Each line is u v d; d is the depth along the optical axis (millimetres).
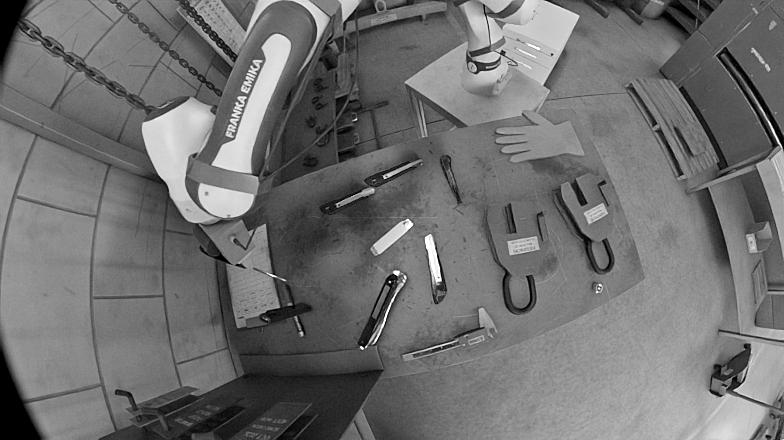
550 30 1133
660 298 1146
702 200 1332
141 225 260
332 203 491
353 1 169
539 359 1108
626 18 2144
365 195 496
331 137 1025
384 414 1027
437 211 490
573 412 977
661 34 2111
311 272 458
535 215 434
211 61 524
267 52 125
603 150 1469
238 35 617
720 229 1243
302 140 1030
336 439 175
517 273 405
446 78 726
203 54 473
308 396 288
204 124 163
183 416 104
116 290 154
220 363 375
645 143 1490
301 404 202
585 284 436
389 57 1772
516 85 713
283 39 128
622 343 1088
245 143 153
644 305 1146
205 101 520
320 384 339
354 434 912
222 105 122
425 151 531
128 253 209
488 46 504
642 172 1416
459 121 683
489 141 534
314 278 454
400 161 525
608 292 427
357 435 930
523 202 442
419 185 508
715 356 914
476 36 489
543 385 1056
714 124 1318
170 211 364
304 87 183
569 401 1006
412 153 530
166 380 191
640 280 428
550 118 553
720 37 838
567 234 468
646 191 1372
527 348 1133
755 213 999
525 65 1295
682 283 1156
